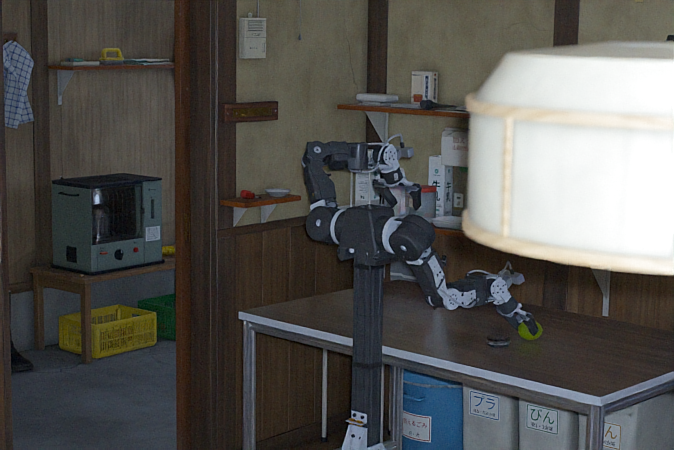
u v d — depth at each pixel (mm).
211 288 5073
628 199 1239
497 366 3685
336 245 5618
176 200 5095
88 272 6806
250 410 4362
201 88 4984
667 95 1227
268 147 5232
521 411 4807
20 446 5487
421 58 5454
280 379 5441
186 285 5152
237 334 5217
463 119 5351
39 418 5869
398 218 3664
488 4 5214
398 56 5529
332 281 5625
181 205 5084
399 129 5568
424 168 5505
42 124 6967
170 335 7315
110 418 5884
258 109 5130
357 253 3751
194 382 5189
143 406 6071
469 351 3847
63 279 6819
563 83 1293
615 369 3671
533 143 1303
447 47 5364
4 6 6714
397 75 5544
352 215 3712
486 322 4218
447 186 5355
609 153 1243
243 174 5142
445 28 5360
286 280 5401
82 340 6792
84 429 5723
